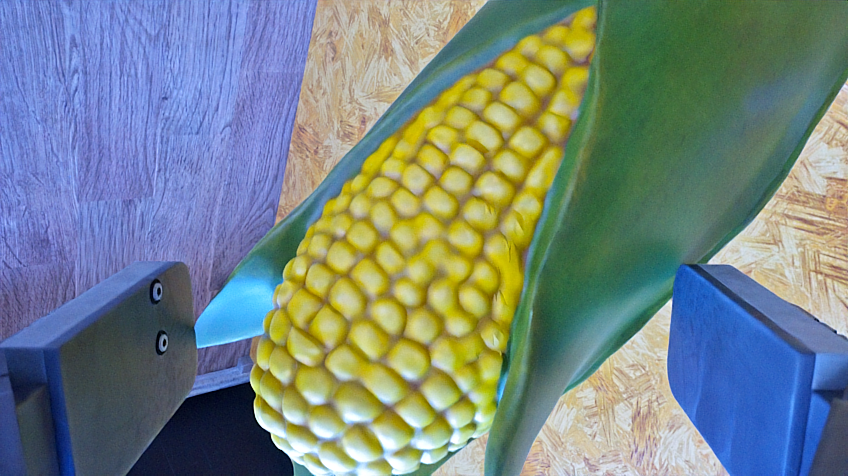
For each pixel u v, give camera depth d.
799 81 0.104
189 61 0.692
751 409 0.080
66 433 0.073
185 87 0.706
